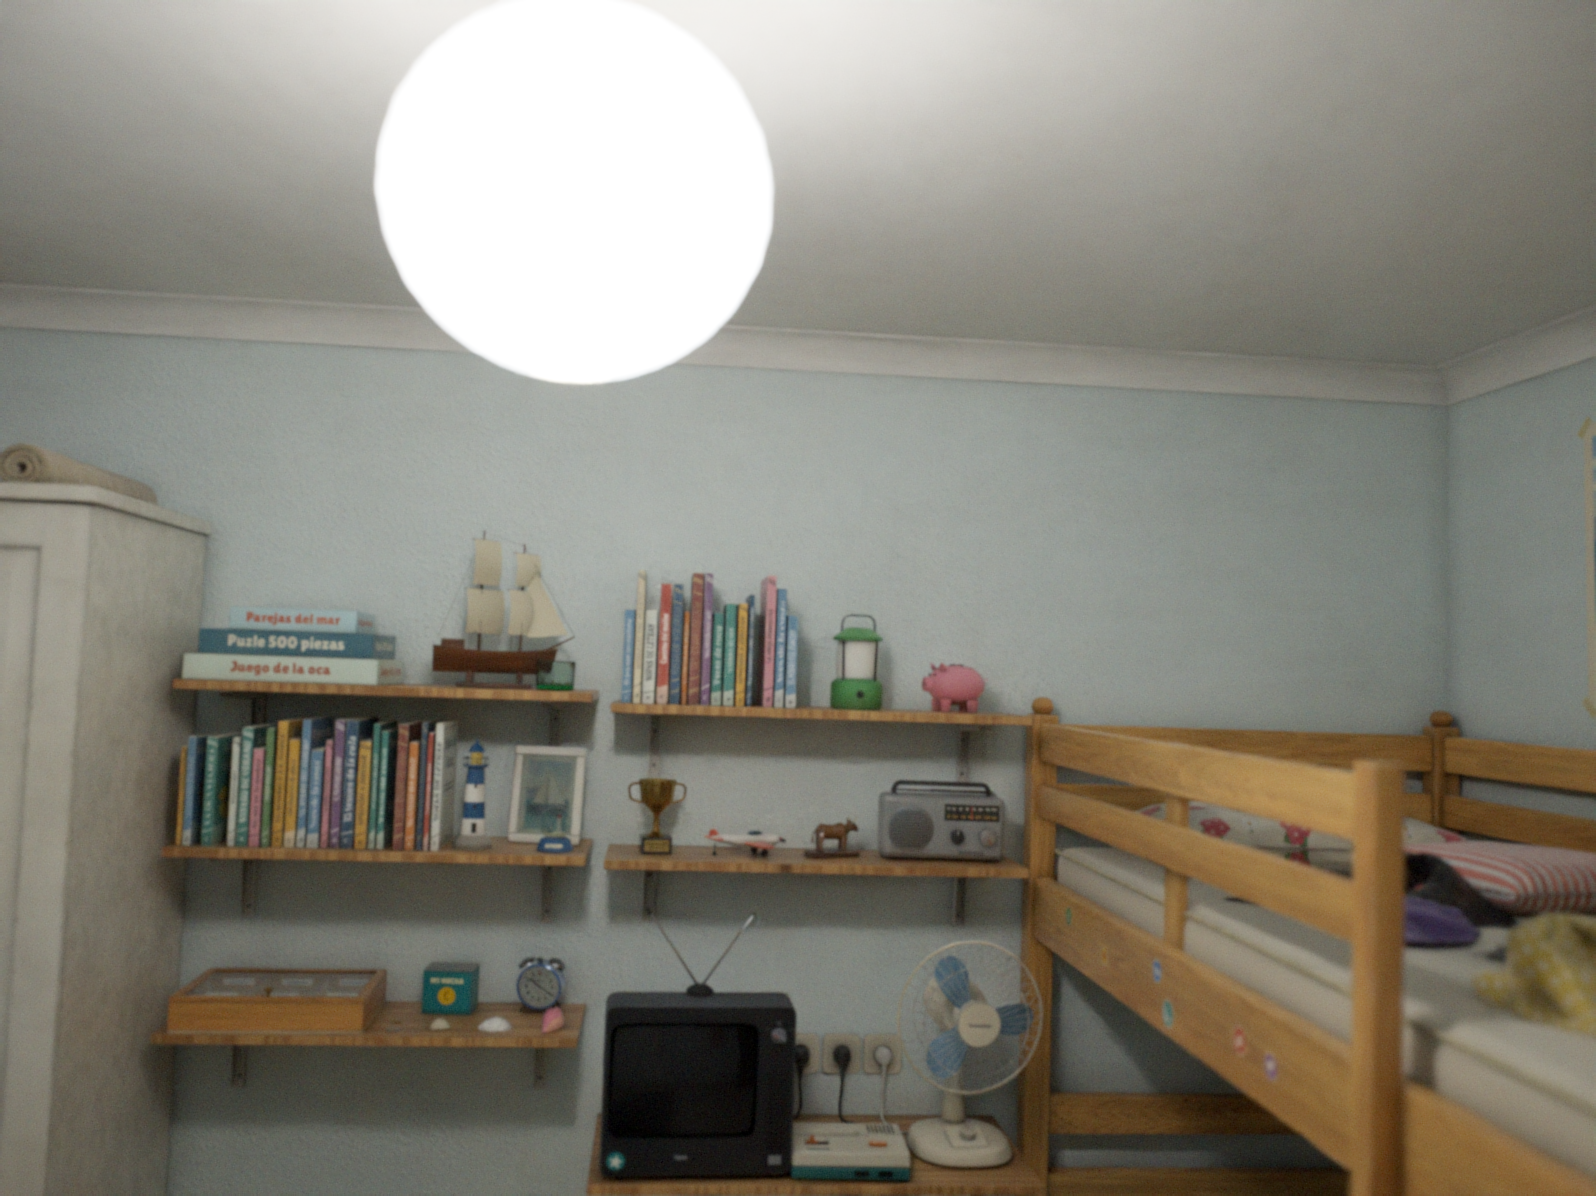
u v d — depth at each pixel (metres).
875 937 2.934
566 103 1.163
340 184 2.118
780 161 1.958
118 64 1.708
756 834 2.797
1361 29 1.506
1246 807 1.876
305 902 2.830
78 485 2.257
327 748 2.620
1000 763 2.980
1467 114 1.718
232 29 1.601
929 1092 2.926
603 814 2.896
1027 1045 2.877
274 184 2.128
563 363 1.453
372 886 2.844
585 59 1.177
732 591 2.948
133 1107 2.565
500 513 2.912
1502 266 2.325
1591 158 1.845
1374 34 1.516
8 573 2.249
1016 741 2.986
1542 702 2.747
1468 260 2.299
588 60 1.178
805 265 2.458
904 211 2.152
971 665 2.987
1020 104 1.734
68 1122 2.279
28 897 2.222
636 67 1.191
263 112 1.845
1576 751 2.560
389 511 2.891
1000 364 3.016
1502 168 1.891
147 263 2.592
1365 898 1.472
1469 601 3.011
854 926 2.931
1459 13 1.463
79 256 2.561
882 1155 2.527
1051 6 1.478
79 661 2.255
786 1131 2.521
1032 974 2.886
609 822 2.896
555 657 2.774
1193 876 2.051
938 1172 2.586
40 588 2.251
